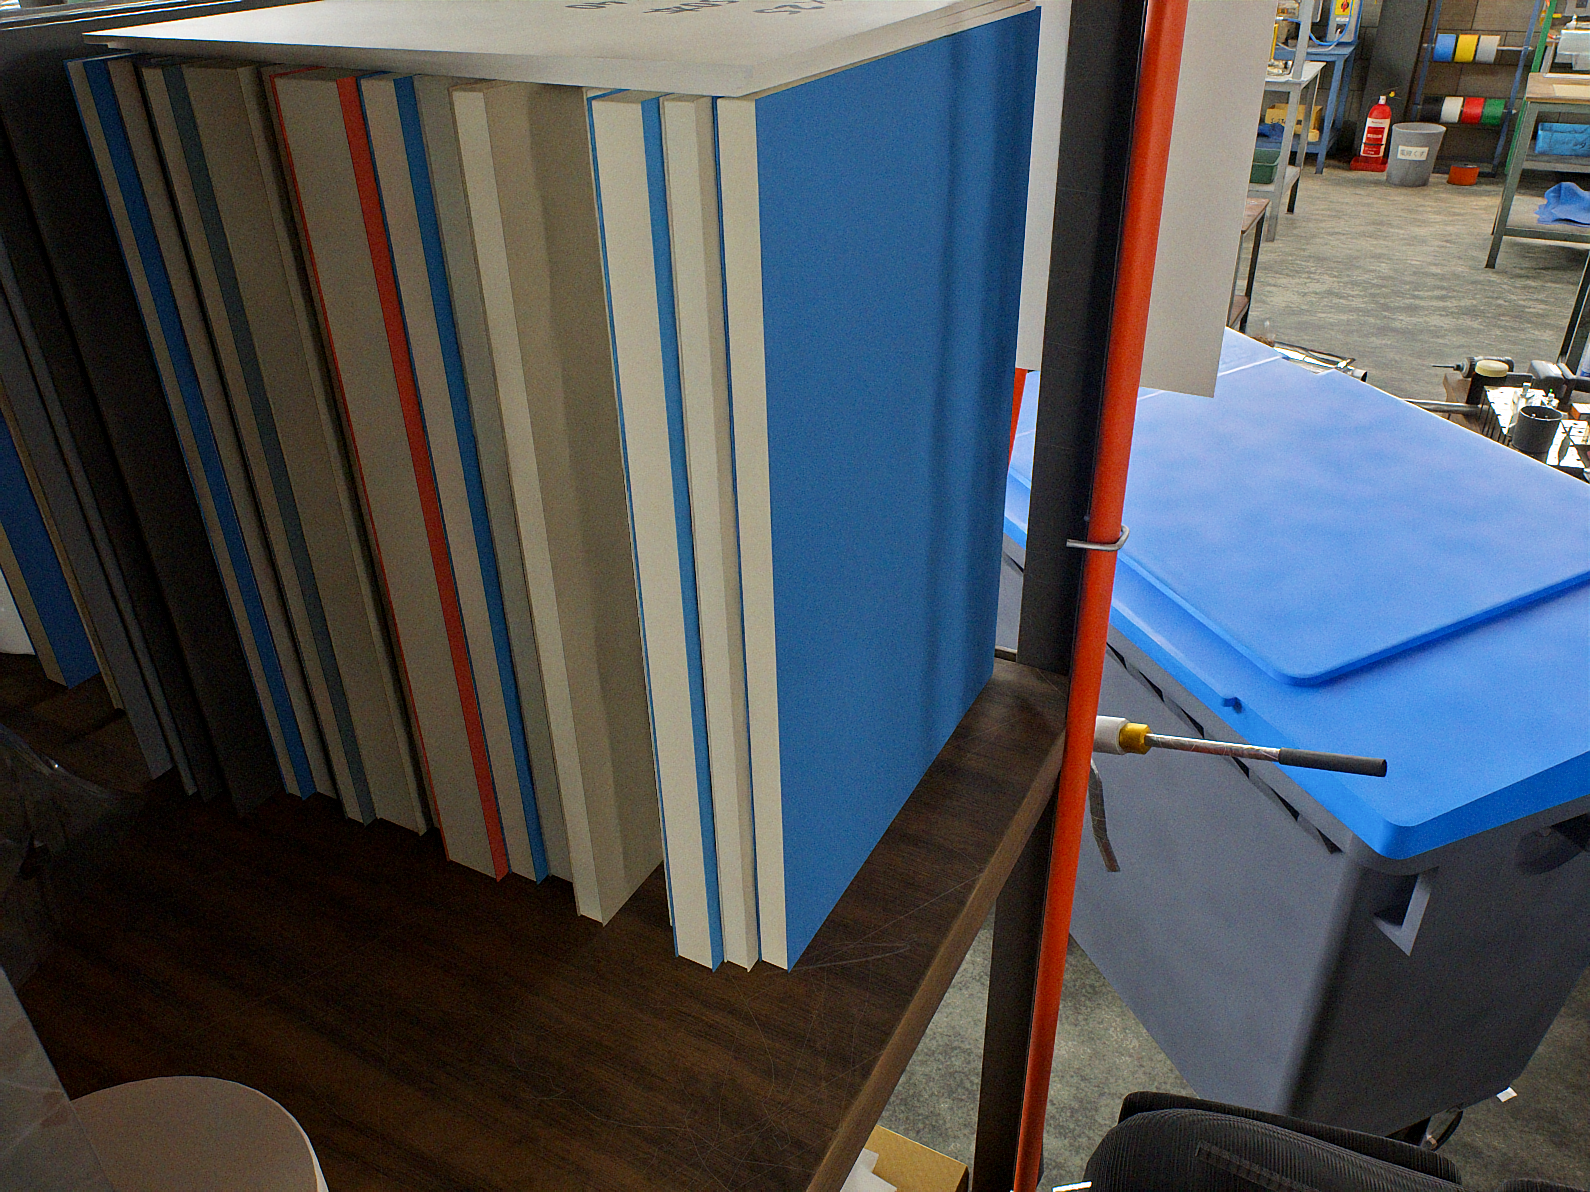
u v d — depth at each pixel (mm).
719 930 454
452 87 328
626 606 441
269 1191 353
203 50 379
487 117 325
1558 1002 1709
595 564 417
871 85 352
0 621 648
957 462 496
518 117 335
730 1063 423
